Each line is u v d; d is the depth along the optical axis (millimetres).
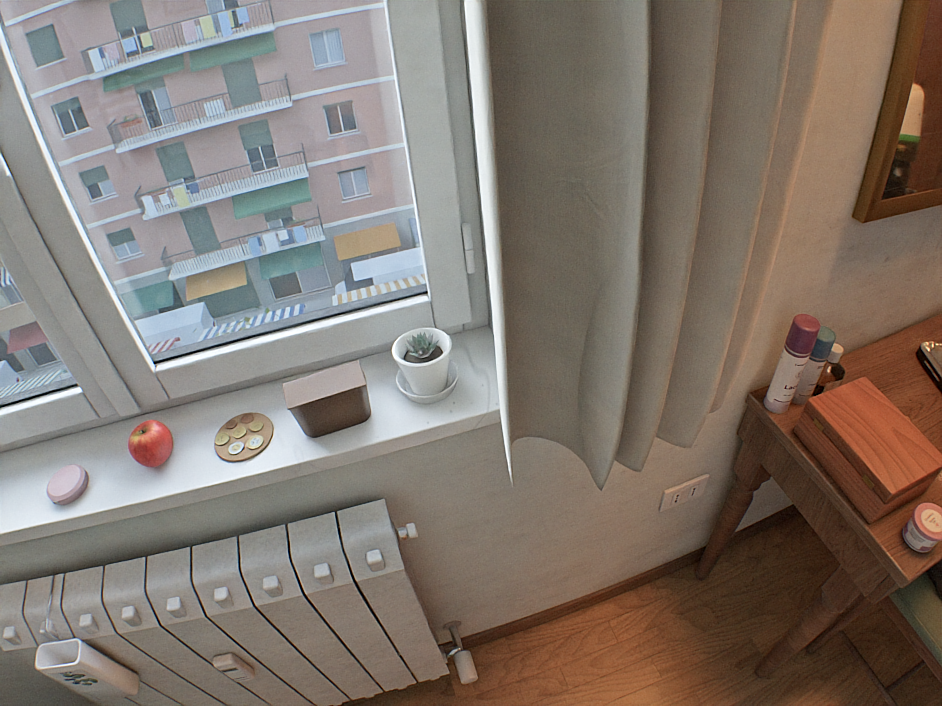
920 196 786
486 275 858
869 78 636
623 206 413
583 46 373
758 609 1332
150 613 701
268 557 745
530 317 595
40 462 745
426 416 780
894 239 876
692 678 1215
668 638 1310
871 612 1255
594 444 607
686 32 337
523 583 1201
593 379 562
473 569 1086
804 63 401
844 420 799
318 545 759
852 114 667
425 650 1007
